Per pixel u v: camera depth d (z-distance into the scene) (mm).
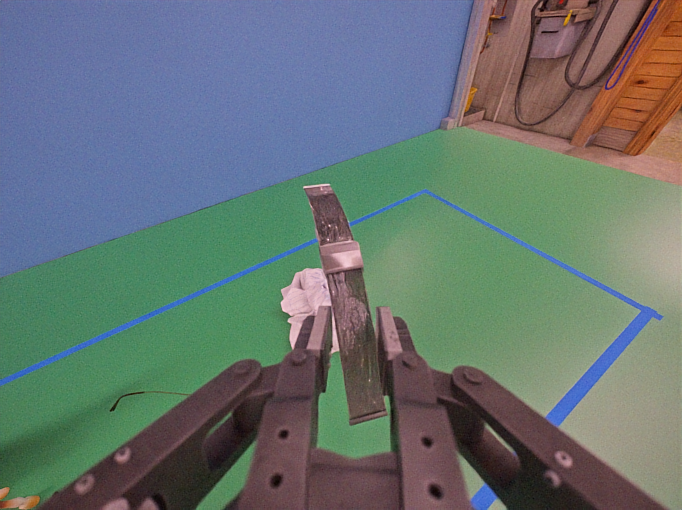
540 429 60
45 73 416
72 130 470
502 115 3229
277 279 470
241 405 78
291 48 573
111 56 442
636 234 476
